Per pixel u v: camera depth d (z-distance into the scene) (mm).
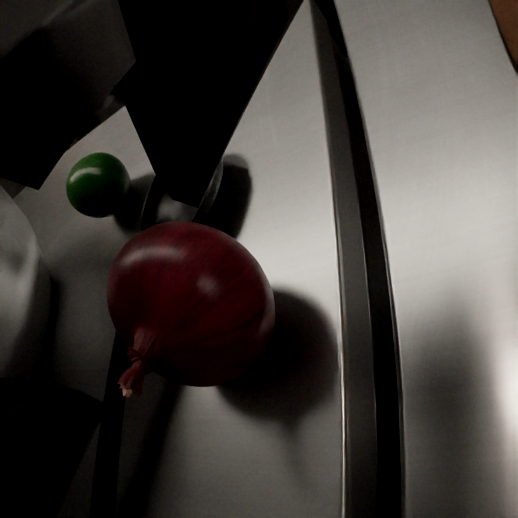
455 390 123
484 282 133
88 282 303
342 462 135
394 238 164
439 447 117
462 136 163
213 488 159
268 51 69
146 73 83
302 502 135
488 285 131
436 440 119
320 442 143
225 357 143
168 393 200
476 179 151
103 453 179
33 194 532
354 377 156
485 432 110
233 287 139
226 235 156
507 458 101
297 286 183
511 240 132
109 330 257
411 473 118
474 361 123
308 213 198
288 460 147
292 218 203
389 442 180
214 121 89
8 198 291
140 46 77
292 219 203
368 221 240
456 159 161
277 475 146
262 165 236
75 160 465
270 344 178
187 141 99
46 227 426
